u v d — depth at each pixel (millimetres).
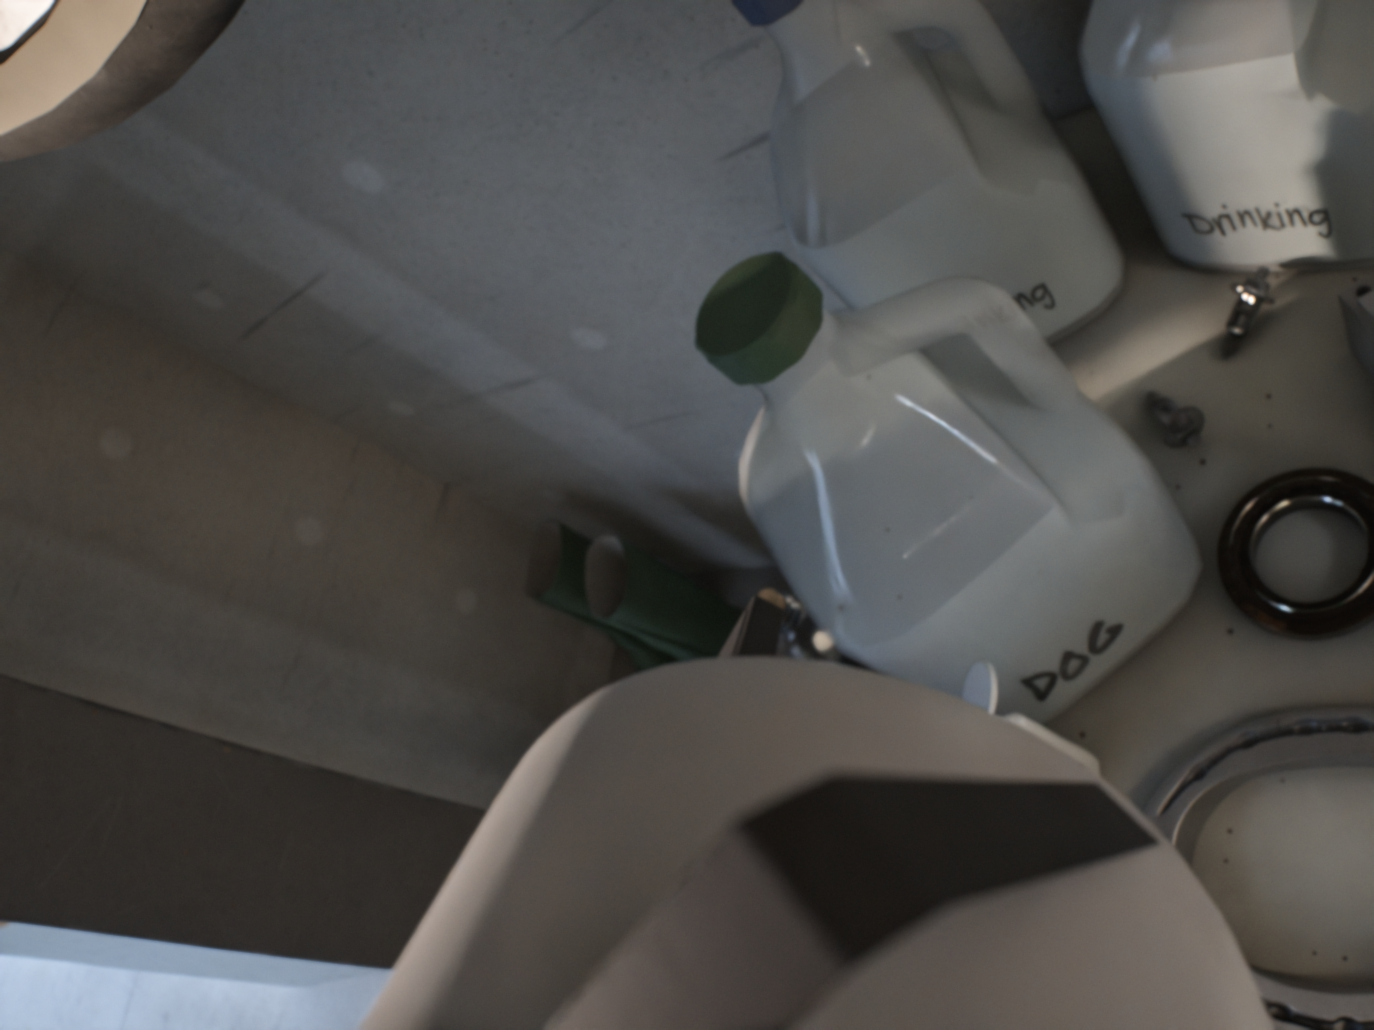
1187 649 417
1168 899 63
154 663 1152
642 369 1075
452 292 991
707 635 1421
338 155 805
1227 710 395
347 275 993
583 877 54
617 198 802
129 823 438
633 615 1308
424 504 1508
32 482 1060
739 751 64
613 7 611
